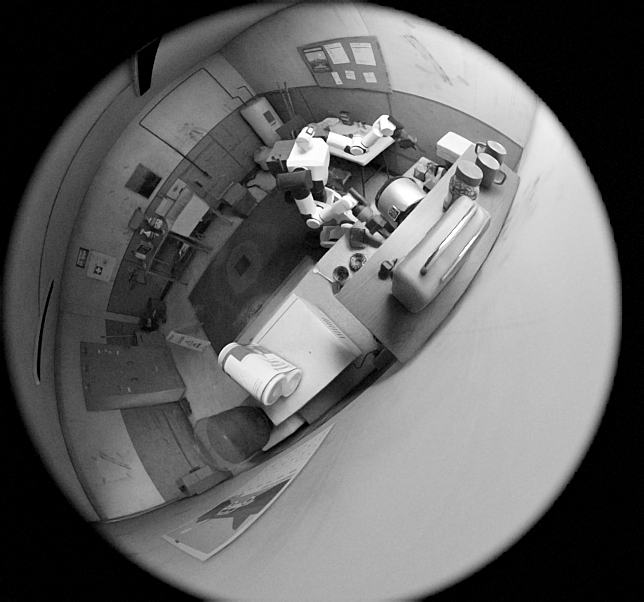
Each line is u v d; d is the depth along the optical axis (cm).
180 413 251.5
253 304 230.9
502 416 5.4
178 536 8.6
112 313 238.6
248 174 278.4
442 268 25.9
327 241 180.7
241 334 231.1
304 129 65.7
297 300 76.6
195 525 13.7
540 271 8.3
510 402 5.5
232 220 277.0
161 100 78.5
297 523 9.3
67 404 71.9
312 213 96.1
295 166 77.0
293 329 75.3
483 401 8.1
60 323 115.7
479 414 7.5
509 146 41.8
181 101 102.0
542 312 6.4
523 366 6.2
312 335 72.1
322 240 172.0
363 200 76.4
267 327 80.1
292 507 13.1
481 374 10.6
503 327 11.5
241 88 135.5
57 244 55.7
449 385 14.5
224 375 233.1
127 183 139.0
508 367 7.7
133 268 221.2
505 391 6.6
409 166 152.6
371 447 16.9
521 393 5.1
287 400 71.5
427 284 26.6
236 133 201.7
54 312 88.7
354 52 44.6
